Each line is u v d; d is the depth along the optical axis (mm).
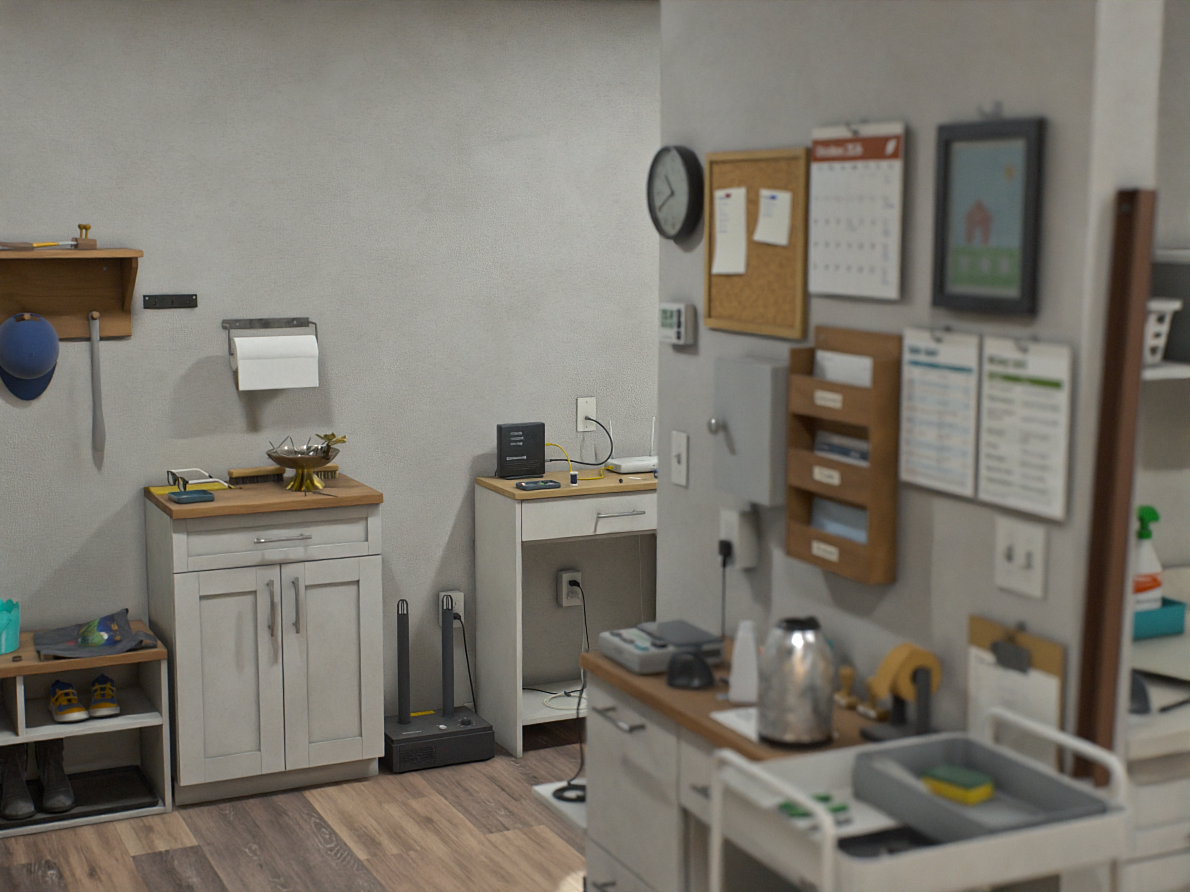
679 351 3685
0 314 4878
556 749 5471
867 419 2944
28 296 4905
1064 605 2605
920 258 2881
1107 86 2489
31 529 5010
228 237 5147
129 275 4898
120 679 5171
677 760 3103
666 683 3205
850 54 3033
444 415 5523
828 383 3048
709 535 3612
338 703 5075
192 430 5176
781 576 3355
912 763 2702
